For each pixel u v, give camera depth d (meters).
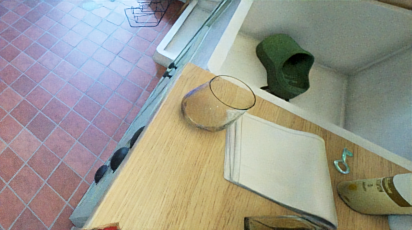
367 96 0.637
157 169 0.376
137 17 1.845
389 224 0.320
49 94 1.514
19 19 1.982
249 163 0.368
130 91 1.507
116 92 1.508
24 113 1.436
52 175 1.212
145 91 1.502
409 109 0.524
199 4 1.914
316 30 0.729
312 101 0.698
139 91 1.505
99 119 1.395
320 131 0.405
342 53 0.721
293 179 0.350
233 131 0.402
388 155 0.386
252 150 0.381
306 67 0.695
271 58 0.756
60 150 1.290
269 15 0.786
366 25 0.651
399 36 0.623
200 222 0.331
